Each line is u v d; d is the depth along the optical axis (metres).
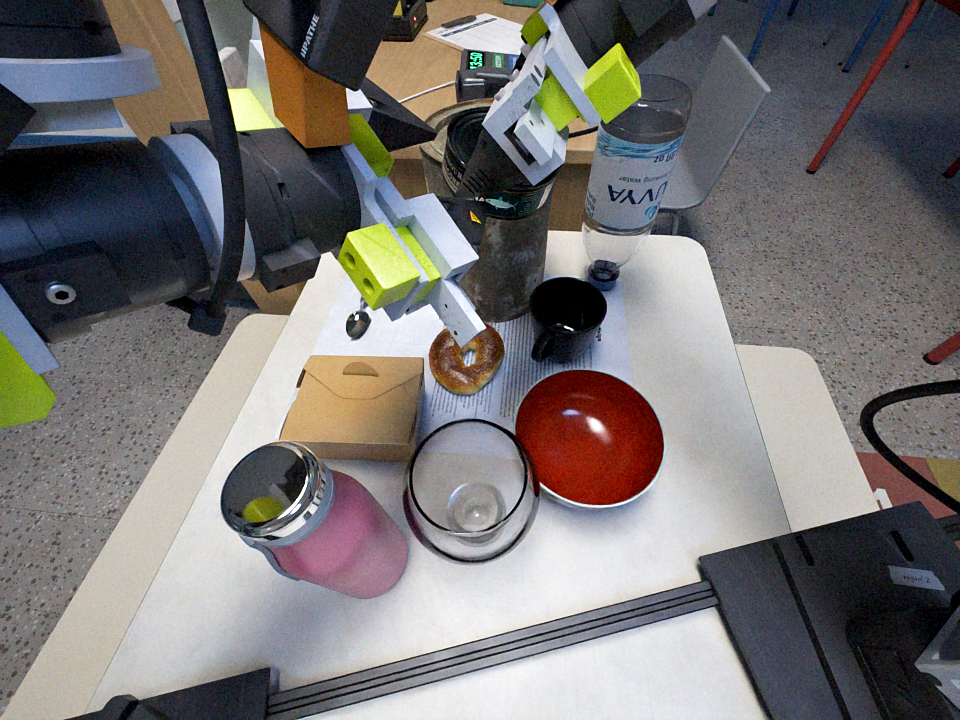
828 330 1.373
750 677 0.340
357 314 0.580
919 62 2.600
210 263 0.176
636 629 0.361
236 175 0.122
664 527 0.410
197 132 0.153
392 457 0.443
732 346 0.537
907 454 1.117
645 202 0.457
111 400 1.292
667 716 0.327
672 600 0.358
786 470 0.710
